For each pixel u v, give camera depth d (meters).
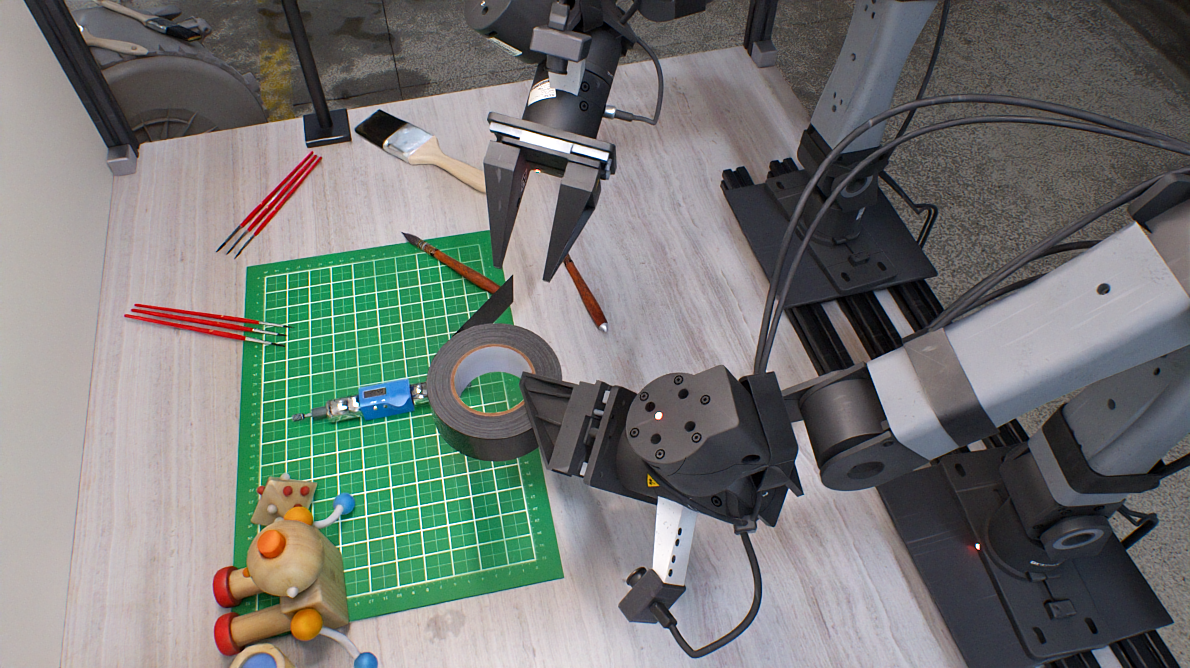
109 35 1.804
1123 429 0.567
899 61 0.793
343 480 0.847
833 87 0.851
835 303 0.990
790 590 0.782
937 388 0.502
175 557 0.800
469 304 0.985
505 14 0.610
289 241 1.049
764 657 0.745
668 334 0.962
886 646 0.751
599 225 1.067
